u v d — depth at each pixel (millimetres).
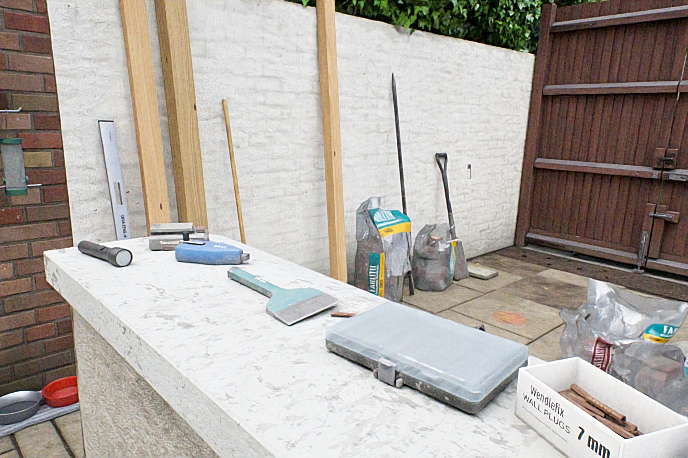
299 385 526
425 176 3826
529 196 4813
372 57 3212
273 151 2824
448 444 440
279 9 2684
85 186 2190
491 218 4623
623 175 4186
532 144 4712
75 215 2186
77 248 1013
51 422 2002
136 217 2364
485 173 4404
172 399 581
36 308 2152
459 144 4051
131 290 788
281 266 953
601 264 4421
